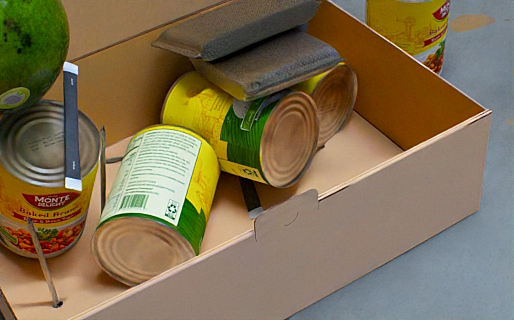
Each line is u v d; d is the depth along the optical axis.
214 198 0.700
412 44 0.755
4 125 0.602
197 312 0.544
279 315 0.596
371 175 0.565
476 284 0.613
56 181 0.586
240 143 0.646
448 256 0.636
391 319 0.596
